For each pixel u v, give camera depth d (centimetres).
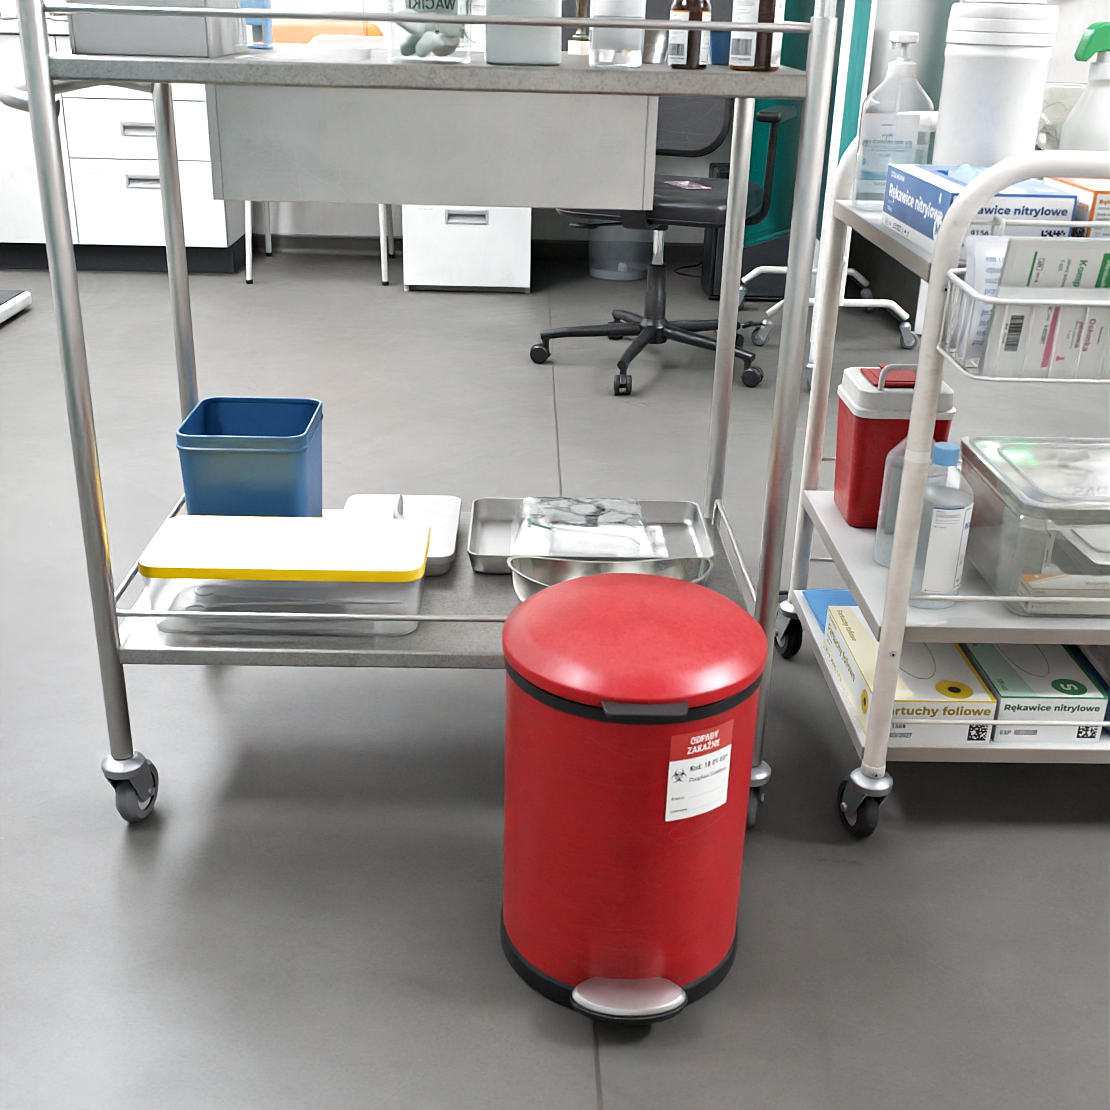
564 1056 121.6
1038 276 114.6
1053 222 125.3
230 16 118.3
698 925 124.7
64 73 119.8
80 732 172.0
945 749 150.3
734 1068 120.8
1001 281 115.7
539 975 128.1
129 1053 120.5
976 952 136.5
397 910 140.3
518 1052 121.9
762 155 376.4
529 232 424.2
